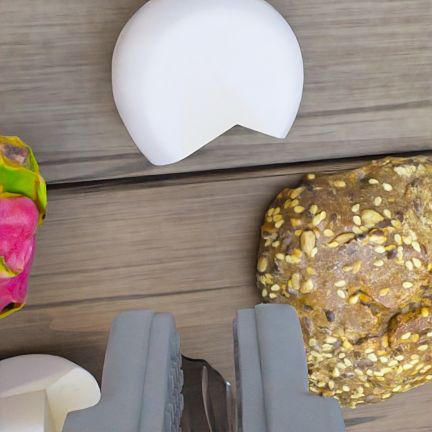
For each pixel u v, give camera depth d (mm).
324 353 306
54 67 274
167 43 237
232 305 327
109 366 117
